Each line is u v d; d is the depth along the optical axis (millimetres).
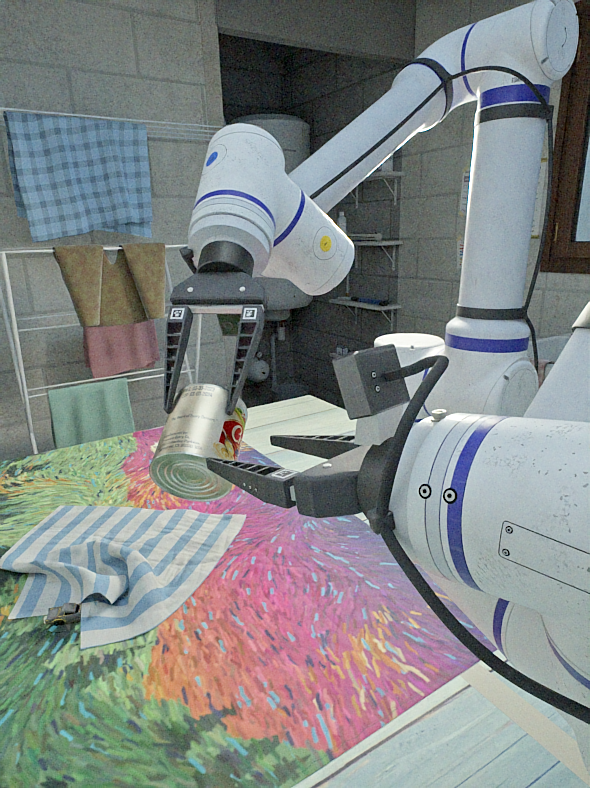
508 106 921
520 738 606
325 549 961
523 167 944
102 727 634
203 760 590
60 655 743
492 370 1021
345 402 353
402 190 2925
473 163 995
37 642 768
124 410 1973
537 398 414
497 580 268
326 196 874
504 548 257
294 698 662
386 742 604
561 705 269
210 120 2243
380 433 351
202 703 659
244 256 600
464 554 275
